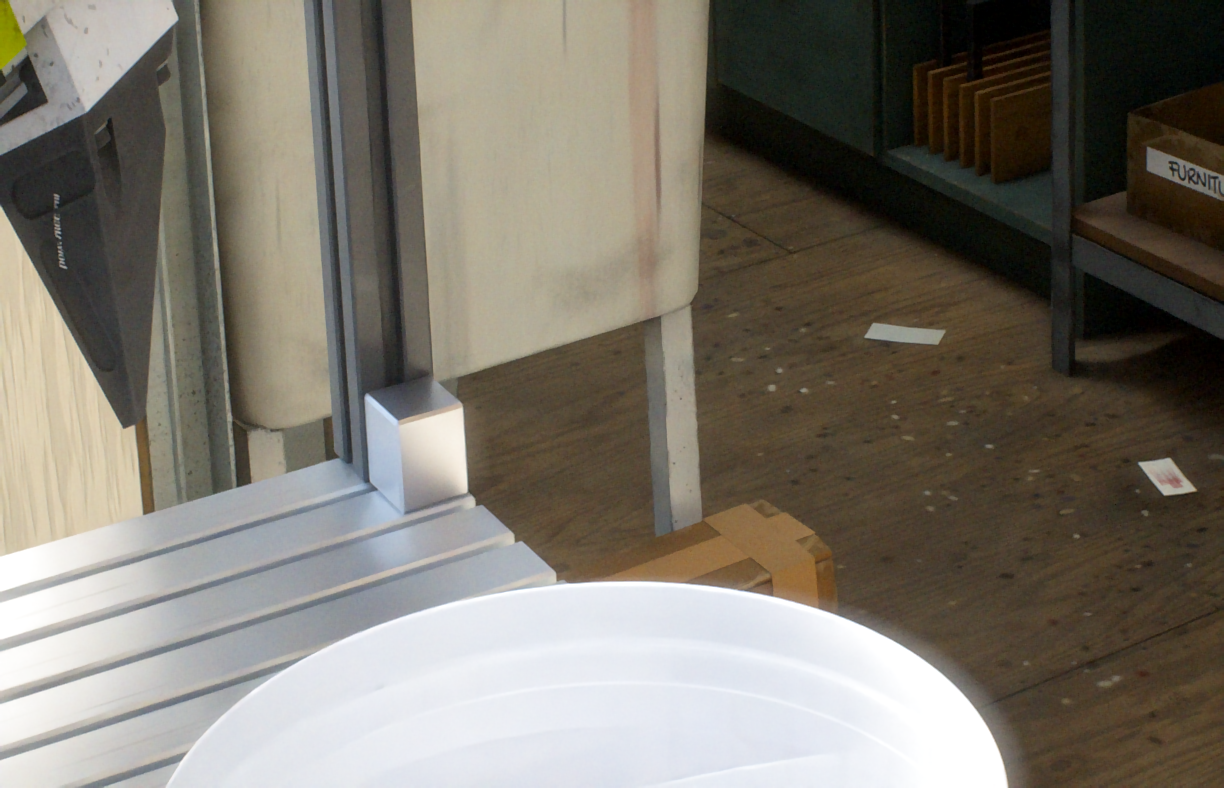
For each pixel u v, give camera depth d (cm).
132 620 126.3
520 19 233.3
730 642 73.2
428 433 133.6
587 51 237.4
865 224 451.6
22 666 123.1
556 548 358.5
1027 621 333.7
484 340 239.5
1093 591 339.1
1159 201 382.7
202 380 216.5
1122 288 381.2
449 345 237.8
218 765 68.6
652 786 76.1
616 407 395.5
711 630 73.3
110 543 133.3
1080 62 395.6
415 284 136.1
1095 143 399.0
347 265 134.6
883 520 359.4
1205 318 366.9
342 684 72.0
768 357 407.4
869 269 434.6
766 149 483.1
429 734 73.5
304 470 139.0
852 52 443.0
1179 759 304.4
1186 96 390.7
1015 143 426.4
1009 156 426.3
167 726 117.7
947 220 439.3
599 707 74.3
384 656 72.6
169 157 211.4
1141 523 353.9
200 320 215.0
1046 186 423.8
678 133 244.2
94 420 207.1
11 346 202.6
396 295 136.3
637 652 73.9
